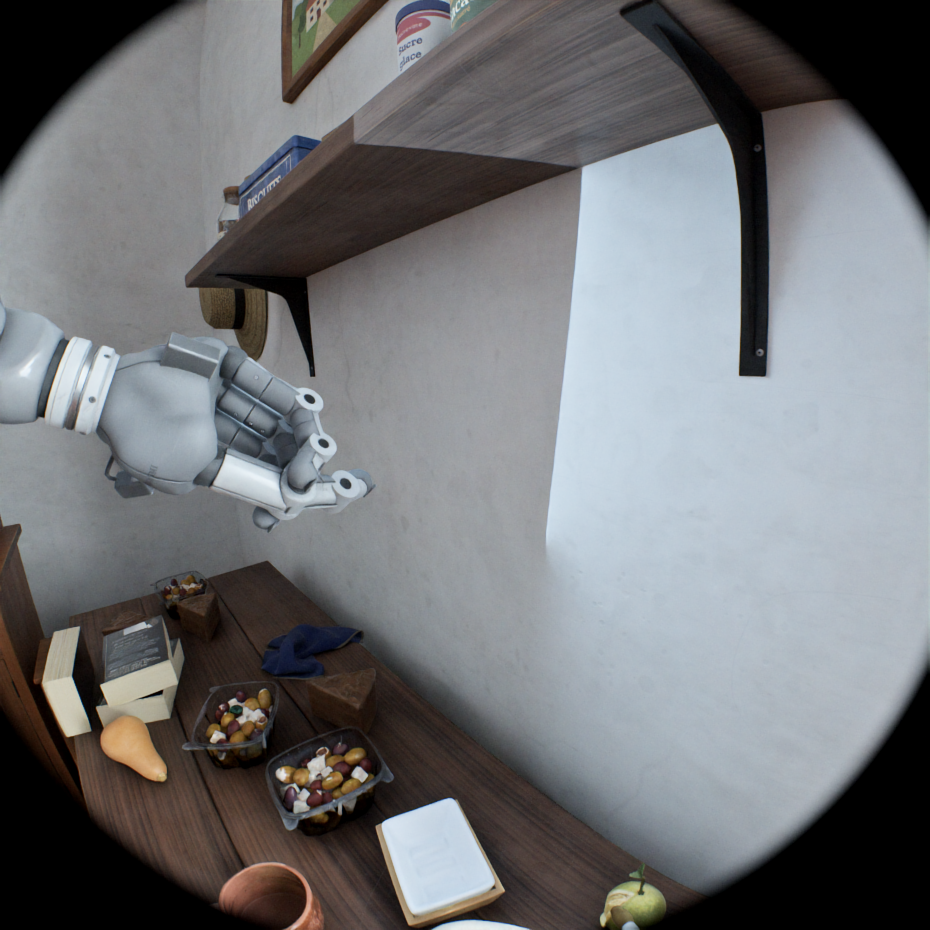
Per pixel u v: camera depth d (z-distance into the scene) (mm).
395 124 350
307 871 429
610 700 533
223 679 761
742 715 409
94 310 1402
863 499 317
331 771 518
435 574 778
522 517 600
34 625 1268
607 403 480
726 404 389
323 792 501
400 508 832
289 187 488
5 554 1055
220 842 456
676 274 403
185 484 286
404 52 420
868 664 320
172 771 556
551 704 612
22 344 230
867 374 304
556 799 632
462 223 599
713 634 425
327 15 751
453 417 676
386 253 741
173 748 598
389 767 578
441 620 786
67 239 1315
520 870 429
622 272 443
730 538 402
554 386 528
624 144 395
